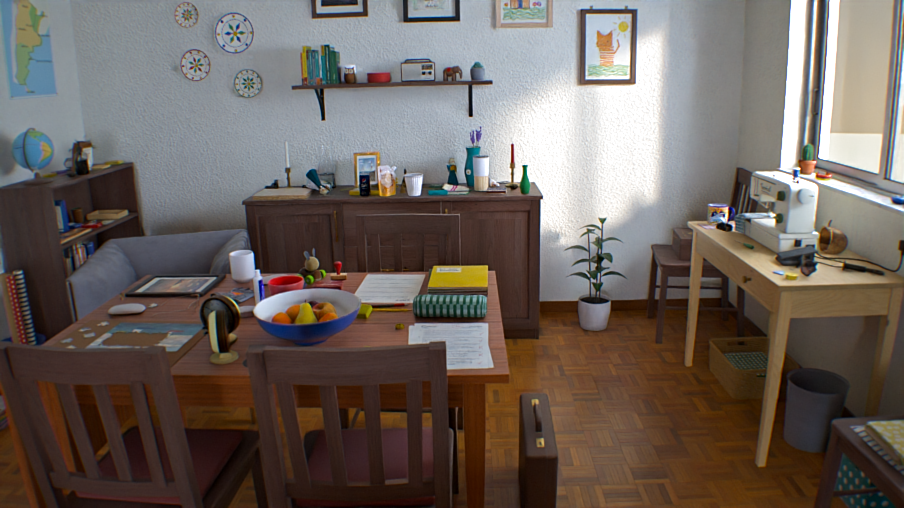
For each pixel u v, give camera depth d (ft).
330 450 4.604
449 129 12.589
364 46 12.223
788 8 10.196
